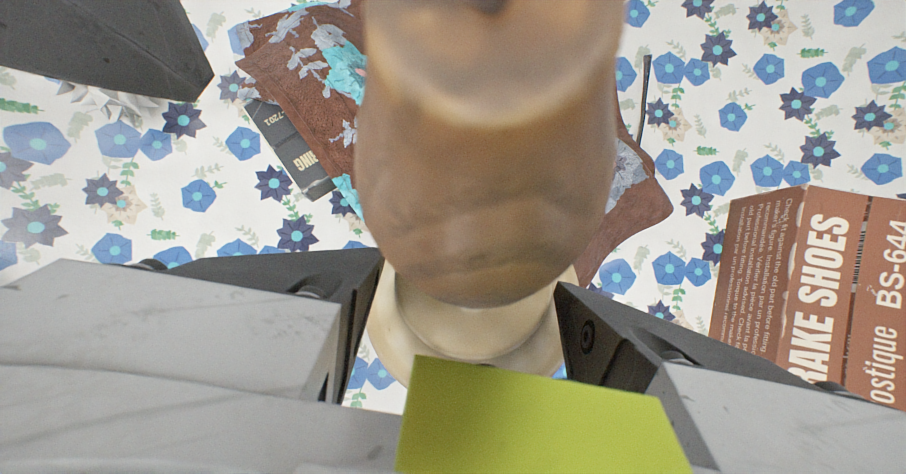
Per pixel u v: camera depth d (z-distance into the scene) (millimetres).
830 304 394
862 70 505
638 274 468
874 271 400
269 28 439
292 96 374
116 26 93
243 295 72
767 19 500
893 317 398
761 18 499
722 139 487
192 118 433
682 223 477
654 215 436
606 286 464
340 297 82
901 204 405
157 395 53
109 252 418
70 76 93
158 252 422
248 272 87
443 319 120
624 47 482
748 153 489
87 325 61
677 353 86
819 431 70
